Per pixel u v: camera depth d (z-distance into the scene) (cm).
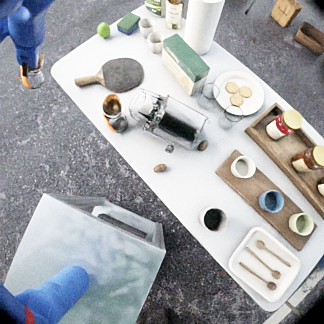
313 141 61.4
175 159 64.1
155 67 73.1
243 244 55.6
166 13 72.8
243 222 58.9
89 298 52.6
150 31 72.6
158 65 73.3
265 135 65.0
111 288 53.3
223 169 61.7
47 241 56.7
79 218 58.4
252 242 56.9
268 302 52.5
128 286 53.5
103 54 75.1
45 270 54.5
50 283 40.4
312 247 56.1
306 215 54.5
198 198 60.9
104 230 57.5
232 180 60.8
